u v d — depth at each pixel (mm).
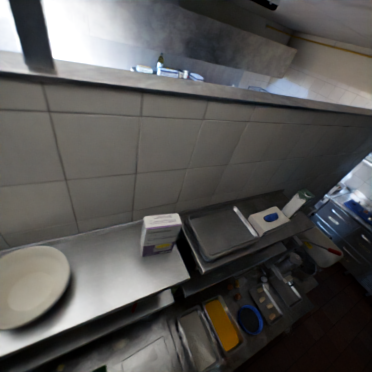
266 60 2811
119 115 479
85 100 421
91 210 665
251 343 1265
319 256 1660
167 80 544
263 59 2778
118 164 578
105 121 471
